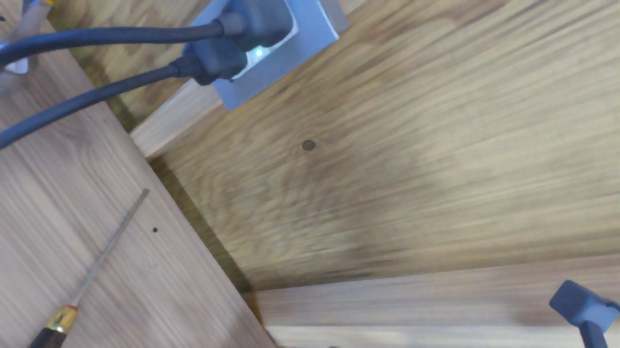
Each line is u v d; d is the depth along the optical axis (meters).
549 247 0.335
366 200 0.415
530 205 0.325
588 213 0.304
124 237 0.387
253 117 0.440
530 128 0.295
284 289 0.571
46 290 0.321
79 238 0.354
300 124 0.410
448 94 0.315
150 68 0.490
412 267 0.428
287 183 0.465
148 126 0.407
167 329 0.391
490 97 0.299
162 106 0.380
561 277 0.313
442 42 0.297
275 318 0.507
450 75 0.306
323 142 0.406
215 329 0.435
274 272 0.575
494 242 0.360
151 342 0.375
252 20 0.186
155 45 0.464
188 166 0.554
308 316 0.468
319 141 0.408
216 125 0.479
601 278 0.292
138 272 0.387
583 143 0.282
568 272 0.314
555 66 0.268
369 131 0.370
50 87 0.377
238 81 0.256
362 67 0.341
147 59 0.484
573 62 0.261
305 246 0.507
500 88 0.292
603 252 0.313
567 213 0.313
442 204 0.369
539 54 0.269
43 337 0.295
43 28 0.390
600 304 0.210
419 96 0.328
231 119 0.460
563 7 0.250
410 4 0.296
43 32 0.389
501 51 0.280
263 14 0.189
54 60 0.389
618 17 0.238
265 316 0.527
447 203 0.365
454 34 0.290
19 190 0.329
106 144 0.403
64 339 0.306
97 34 0.134
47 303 0.319
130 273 0.380
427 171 0.359
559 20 0.254
